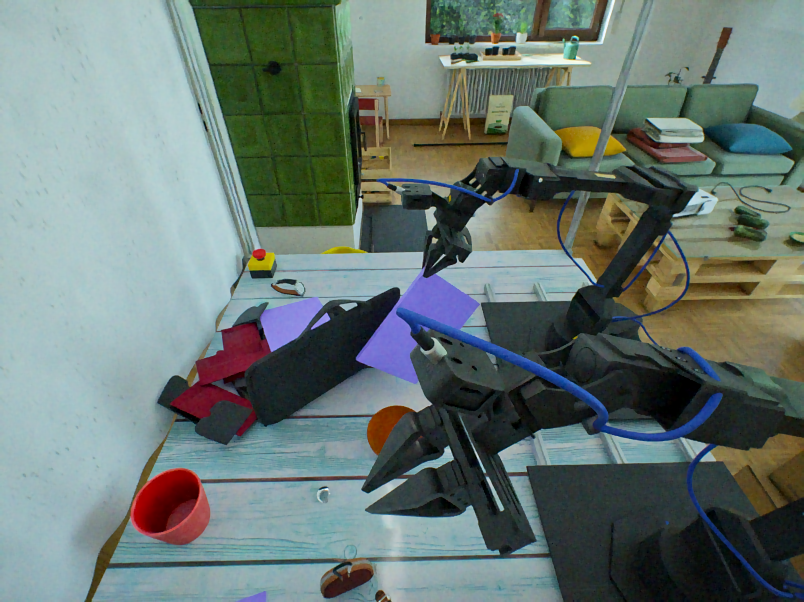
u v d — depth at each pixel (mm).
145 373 767
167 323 862
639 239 746
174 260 872
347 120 2165
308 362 727
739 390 238
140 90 773
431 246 671
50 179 564
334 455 789
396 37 4293
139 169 755
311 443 810
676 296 2144
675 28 4281
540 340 976
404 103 4737
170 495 694
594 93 3115
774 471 1172
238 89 1928
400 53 4393
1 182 492
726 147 2930
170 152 866
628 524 656
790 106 3110
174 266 874
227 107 1975
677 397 279
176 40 921
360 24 4210
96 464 643
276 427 838
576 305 887
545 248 2764
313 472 763
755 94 3153
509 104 4383
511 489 285
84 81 631
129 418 726
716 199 2235
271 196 2296
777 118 3043
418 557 653
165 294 852
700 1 4128
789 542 444
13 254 508
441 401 221
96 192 659
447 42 4449
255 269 1212
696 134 2819
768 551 463
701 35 4328
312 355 720
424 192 617
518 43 4343
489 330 1017
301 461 781
